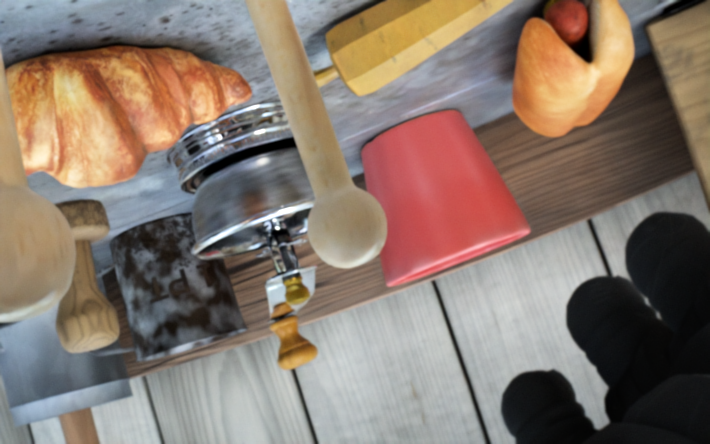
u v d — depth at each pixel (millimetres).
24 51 257
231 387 655
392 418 601
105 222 453
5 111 71
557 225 555
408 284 585
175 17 267
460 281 609
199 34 286
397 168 491
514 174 576
